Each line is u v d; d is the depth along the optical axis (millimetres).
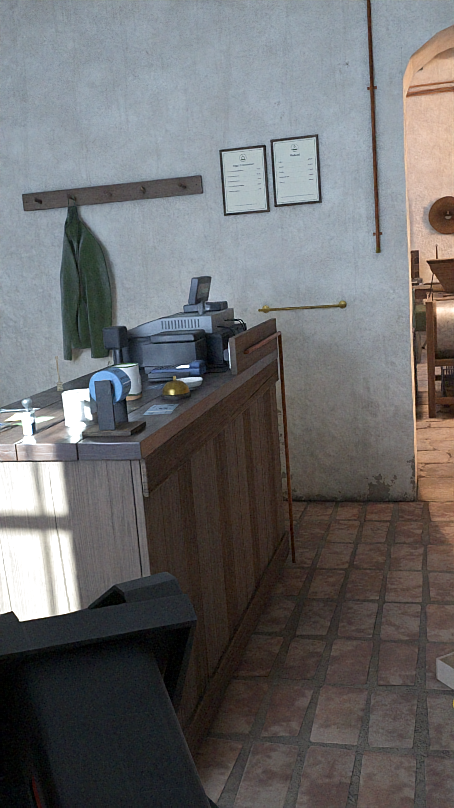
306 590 3106
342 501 4165
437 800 1880
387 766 2016
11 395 4536
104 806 257
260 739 2174
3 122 4223
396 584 3090
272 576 3004
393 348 3946
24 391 4509
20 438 1839
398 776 1975
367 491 4124
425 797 1897
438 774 1970
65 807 255
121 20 3960
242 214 4001
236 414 2530
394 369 3965
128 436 1770
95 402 1842
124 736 274
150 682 289
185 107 3968
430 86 11832
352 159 3817
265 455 3006
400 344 3933
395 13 3643
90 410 1817
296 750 2111
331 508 4059
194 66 3916
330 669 2503
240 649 2502
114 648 294
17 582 1880
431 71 11789
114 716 277
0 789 328
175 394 2191
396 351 3945
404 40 3656
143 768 268
